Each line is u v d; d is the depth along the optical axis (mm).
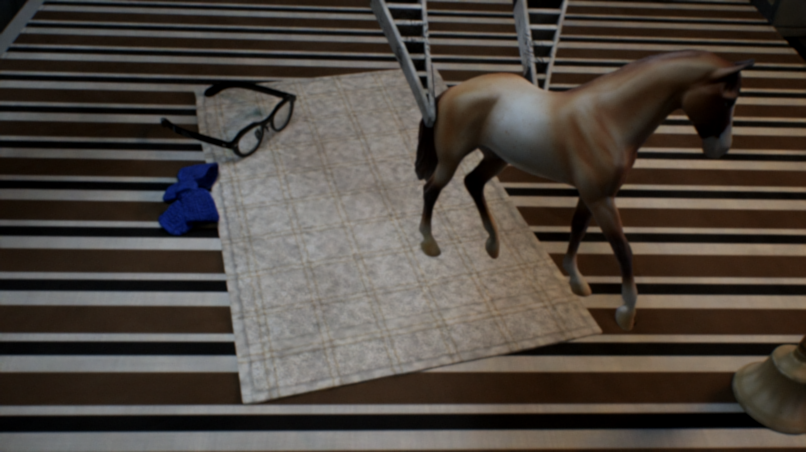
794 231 905
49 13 1249
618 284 819
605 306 792
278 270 804
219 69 1135
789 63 1244
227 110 1042
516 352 738
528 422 676
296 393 683
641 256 856
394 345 732
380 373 705
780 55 1265
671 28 1325
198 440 645
